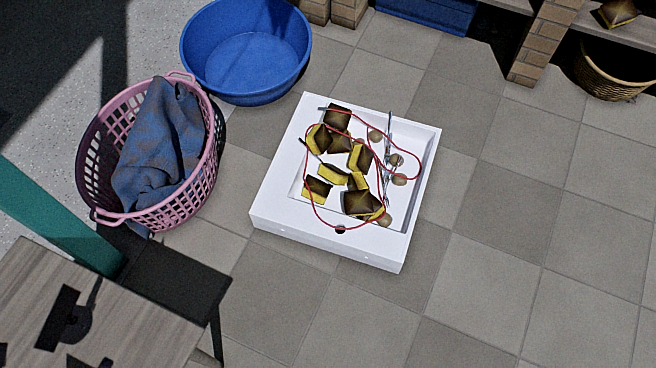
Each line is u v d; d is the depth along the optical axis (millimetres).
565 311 1487
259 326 1475
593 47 1948
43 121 1819
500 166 1715
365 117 1713
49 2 2096
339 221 1506
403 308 1496
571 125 1790
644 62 1883
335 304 1503
